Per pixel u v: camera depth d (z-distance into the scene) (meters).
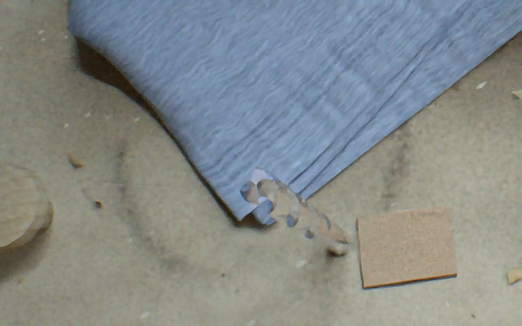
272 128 0.353
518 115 0.356
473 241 0.343
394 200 0.348
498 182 0.349
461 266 0.340
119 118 0.362
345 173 0.352
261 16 0.366
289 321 0.337
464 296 0.337
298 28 0.365
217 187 0.346
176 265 0.344
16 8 0.377
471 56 0.361
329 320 0.336
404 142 0.355
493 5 0.367
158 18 0.356
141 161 0.356
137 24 0.353
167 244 0.347
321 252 0.344
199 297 0.340
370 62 0.359
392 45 0.360
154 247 0.346
